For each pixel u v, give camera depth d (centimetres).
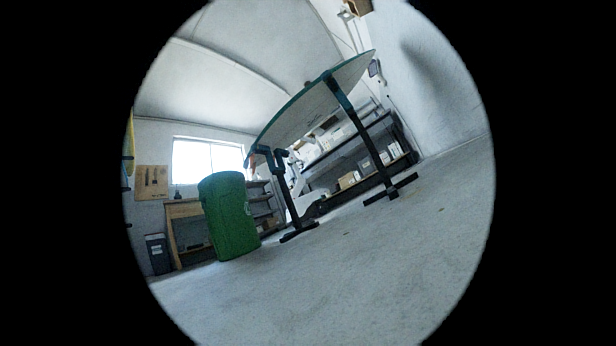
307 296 17.4
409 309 6.5
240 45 150.9
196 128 237.4
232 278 39.0
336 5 79.2
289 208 114.8
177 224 146.0
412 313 5.9
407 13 27.5
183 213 132.4
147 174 114.2
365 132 79.4
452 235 10.2
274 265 42.5
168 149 166.4
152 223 106.2
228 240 99.1
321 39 198.0
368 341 5.7
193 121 228.7
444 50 25.2
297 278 25.9
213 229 101.2
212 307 17.5
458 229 9.9
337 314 11.1
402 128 180.5
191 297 22.3
